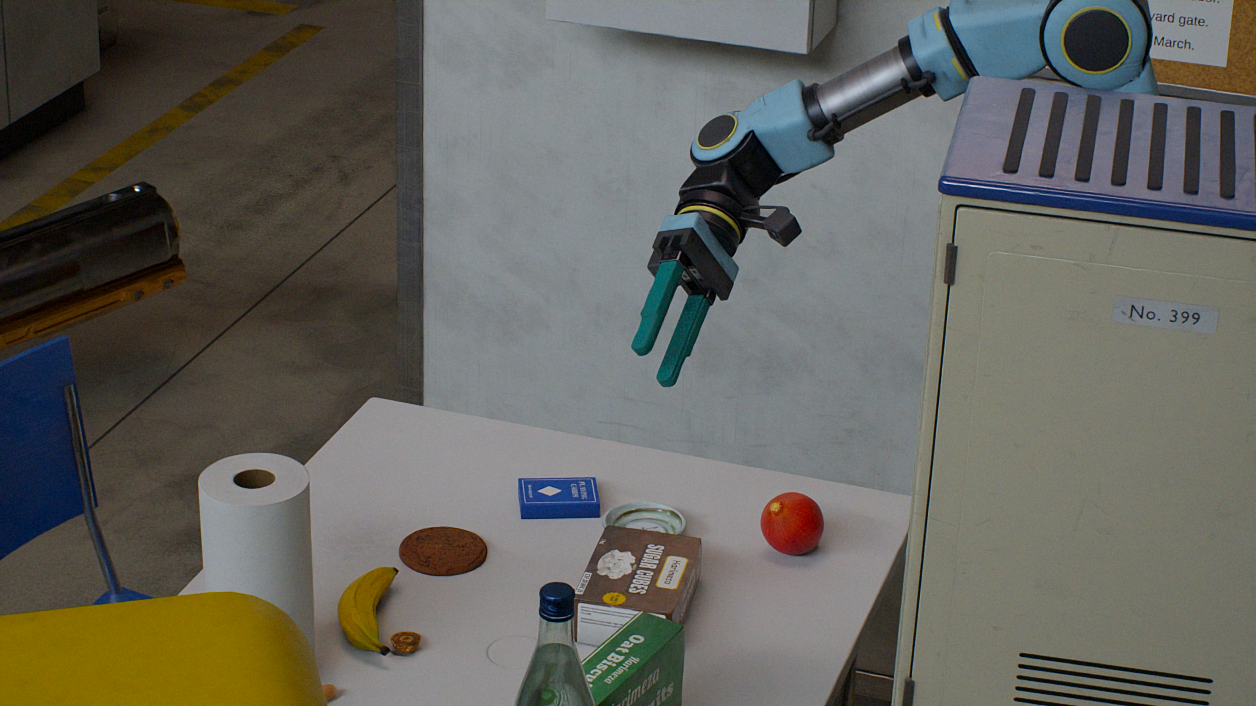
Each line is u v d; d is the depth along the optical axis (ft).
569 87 11.206
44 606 13.213
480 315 11.840
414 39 11.346
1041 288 6.182
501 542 9.152
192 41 22.078
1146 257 6.087
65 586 13.412
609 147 11.260
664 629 7.949
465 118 11.444
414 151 11.580
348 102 20.694
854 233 11.029
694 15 10.307
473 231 11.669
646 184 11.273
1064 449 6.349
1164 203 6.031
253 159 19.419
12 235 14.541
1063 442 6.341
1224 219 6.000
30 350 10.074
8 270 14.385
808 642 8.577
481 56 11.290
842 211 11.006
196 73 21.277
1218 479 6.282
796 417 11.495
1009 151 6.298
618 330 11.624
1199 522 6.344
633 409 11.768
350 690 8.211
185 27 22.445
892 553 9.162
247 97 20.744
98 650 4.963
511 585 8.871
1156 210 6.032
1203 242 6.037
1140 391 6.233
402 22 11.331
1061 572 6.496
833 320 11.234
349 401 15.589
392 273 17.449
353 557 9.016
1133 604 6.485
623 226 11.397
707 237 7.329
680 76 11.004
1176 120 6.583
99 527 10.481
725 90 10.960
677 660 7.987
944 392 6.366
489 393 11.999
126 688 4.839
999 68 7.237
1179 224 6.046
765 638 8.594
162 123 20.115
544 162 11.400
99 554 10.512
